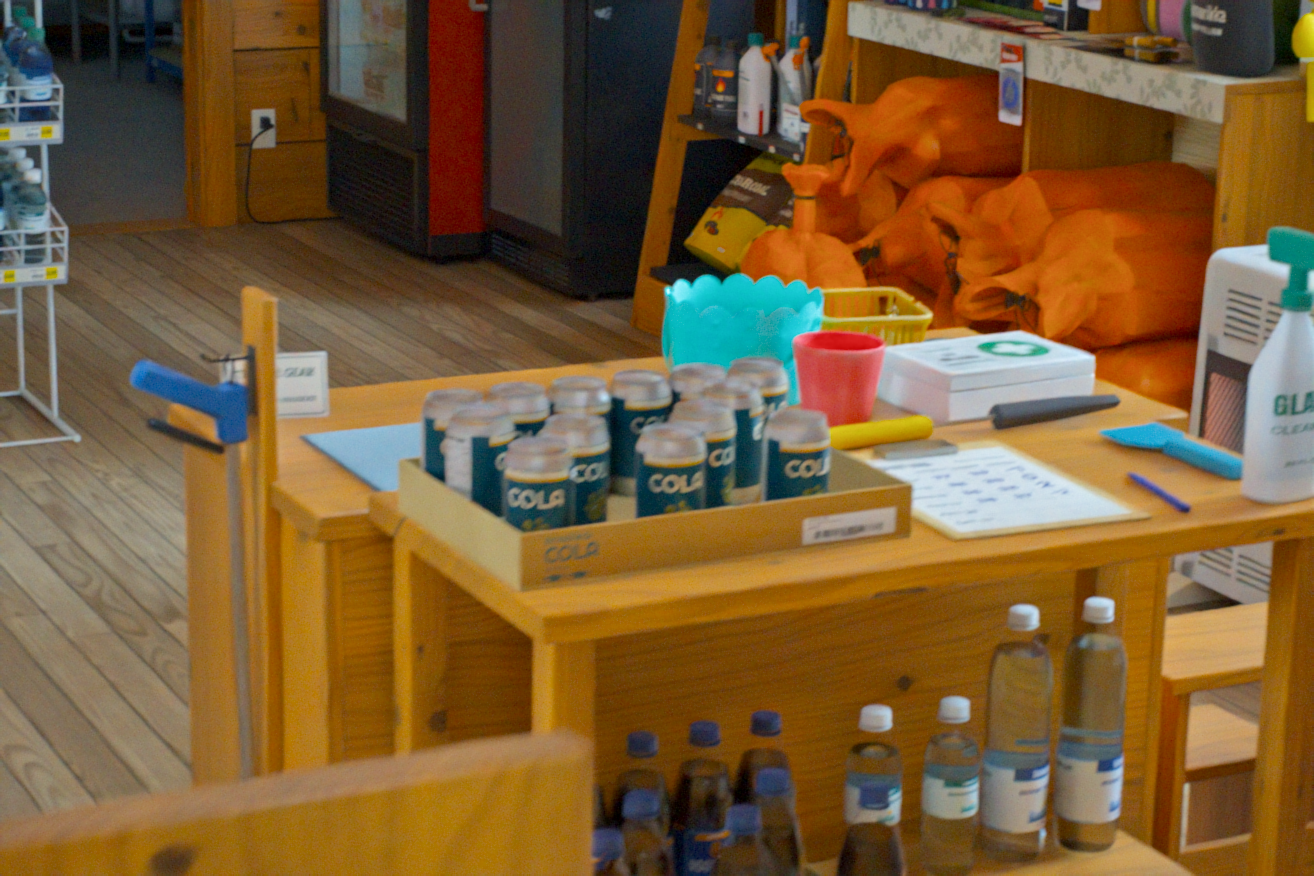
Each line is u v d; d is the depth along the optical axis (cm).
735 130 716.8
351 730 309.0
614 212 772.6
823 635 333.2
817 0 733.4
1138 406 351.6
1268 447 302.3
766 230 711.6
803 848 303.7
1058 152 621.4
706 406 289.7
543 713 271.9
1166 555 295.6
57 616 517.7
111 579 538.7
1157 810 373.4
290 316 753.3
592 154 765.6
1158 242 576.3
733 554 281.1
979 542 289.2
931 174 635.6
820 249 593.5
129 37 1225.3
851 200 656.9
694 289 358.2
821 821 339.4
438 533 287.0
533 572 271.3
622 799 311.7
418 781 87.0
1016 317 573.4
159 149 998.7
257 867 85.2
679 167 743.4
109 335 728.7
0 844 81.6
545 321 753.4
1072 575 347.3
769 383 304.2
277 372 338.4
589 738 272.7
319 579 304.7
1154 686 357.1
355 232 863.4
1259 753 315.7
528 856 89.3
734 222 726.5
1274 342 301.8
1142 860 339.6
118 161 974.0
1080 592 343.2
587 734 272.5
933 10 643.1
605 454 281.9
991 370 342.0
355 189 856.5
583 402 294.6
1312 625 309.7
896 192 654.5
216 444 311.5
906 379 347.2
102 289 780.5
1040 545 288.6
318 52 870.7
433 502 287.3
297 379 339.0
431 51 801.5
